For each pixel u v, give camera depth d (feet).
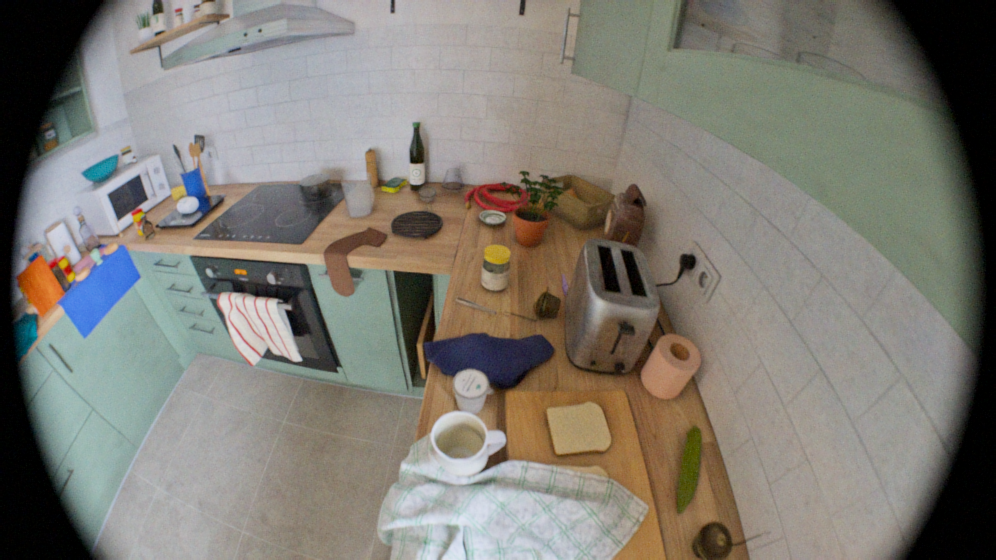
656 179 3.209
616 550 1.290
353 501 3.799
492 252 2.767
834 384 1.017
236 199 4.147
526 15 3.258
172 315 4.187
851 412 0.883
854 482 0.754
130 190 3.332
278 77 3.606
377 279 3.498
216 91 3.578
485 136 4.296
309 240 3.344
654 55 1.058
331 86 3.783
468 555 1.258
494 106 4.028
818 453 1.011
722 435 1.812
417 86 3.854
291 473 3.908
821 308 1.165
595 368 2.261
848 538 0.664
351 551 3.238
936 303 0.187
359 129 4.213
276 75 3.582
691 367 1.969
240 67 3.409
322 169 4.583
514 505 1.444
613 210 3.087
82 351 2.305
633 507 1.474
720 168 2.084
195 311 4.055
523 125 4.180
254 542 2.952
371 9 3.162
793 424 1.230
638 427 1.970
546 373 2.288
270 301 3.356
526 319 2.693
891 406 0.680
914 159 0.206
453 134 4.286
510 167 4.571
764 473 1.340
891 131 0.237
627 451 1.763
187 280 3.637
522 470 1.624
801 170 0.449
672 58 0.922
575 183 4.454
